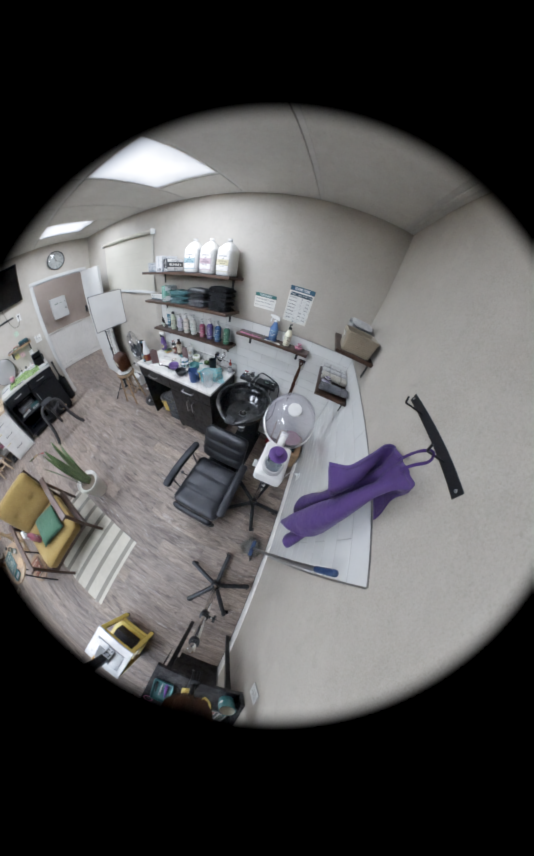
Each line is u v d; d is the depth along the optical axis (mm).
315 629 280
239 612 908
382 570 255
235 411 1599
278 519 1524
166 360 1675
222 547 1303
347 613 245
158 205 679
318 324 1212
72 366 2283
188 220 813
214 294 1106
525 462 80
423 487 276
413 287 533
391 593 194
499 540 76
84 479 1009
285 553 892
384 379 651
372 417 651
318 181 394
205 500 1221
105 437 1655
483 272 153
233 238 902
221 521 1476
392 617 150
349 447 765
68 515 702
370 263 782
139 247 1004
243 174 399
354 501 371
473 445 189
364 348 789
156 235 920
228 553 1246
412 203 278
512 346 118
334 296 1027
